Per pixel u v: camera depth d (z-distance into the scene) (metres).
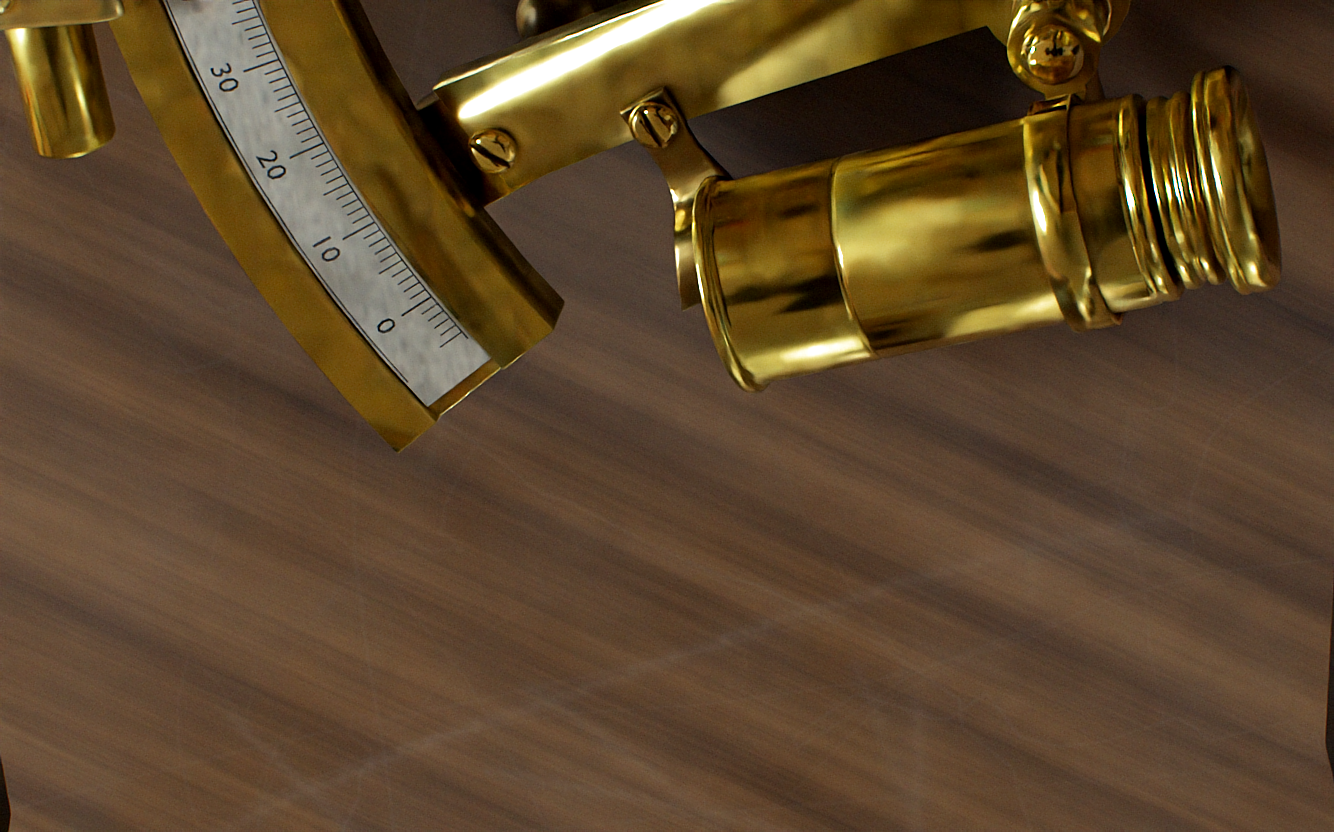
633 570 0.299
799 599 0.298
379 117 0.252
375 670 0.309
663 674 0.304
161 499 0.305
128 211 0.291
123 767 0.320
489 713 0.309
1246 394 0.281
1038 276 0.227
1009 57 0.236
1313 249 0.274
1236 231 0.223
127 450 0.303
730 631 0.301
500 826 0.315
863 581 0.296
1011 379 0.284
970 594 0.295
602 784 0.311
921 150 0.231
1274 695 0.294
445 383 0.262
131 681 0.315
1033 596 0.294
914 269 0.229
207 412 0.299
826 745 0.305
